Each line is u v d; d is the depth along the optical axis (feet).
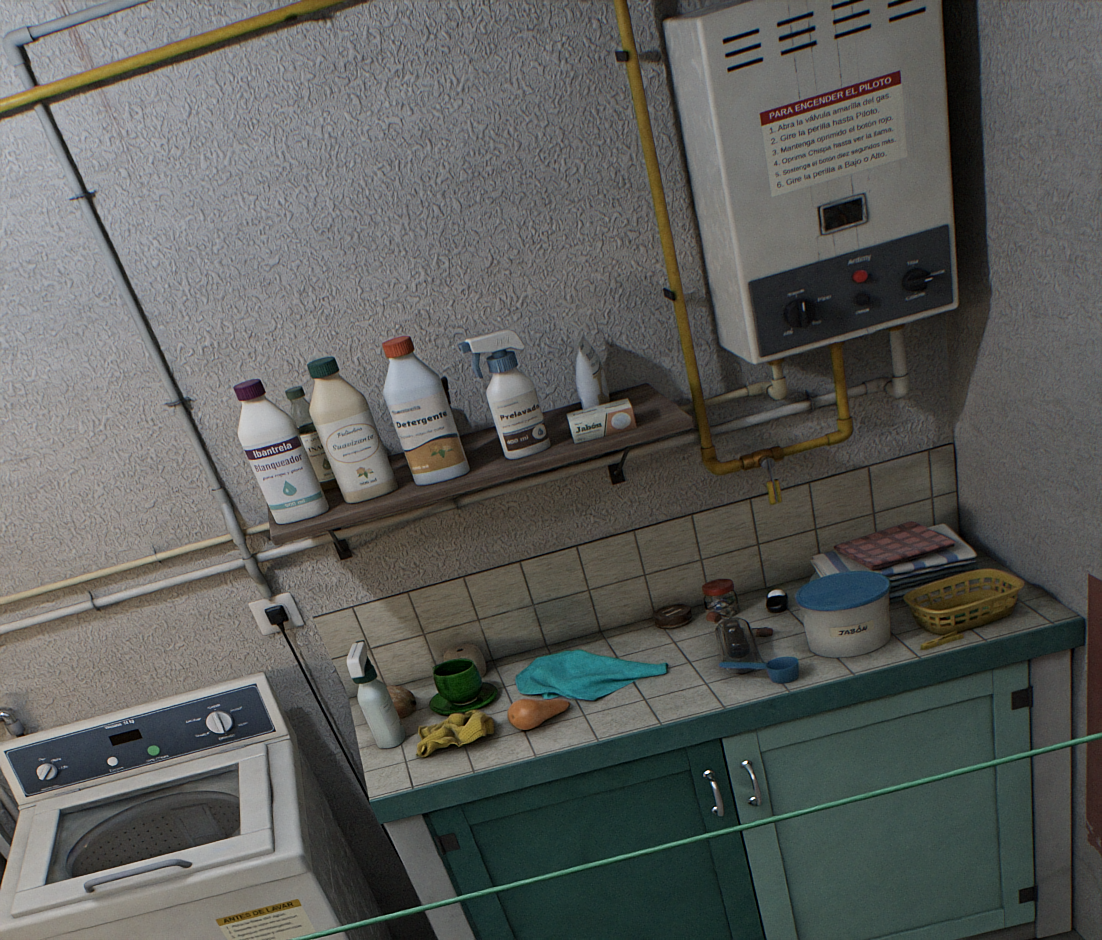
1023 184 6.560
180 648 8.952
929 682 7.767
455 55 6.814
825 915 9.061
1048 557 7.747
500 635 9.046
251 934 8.029
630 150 7.172
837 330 7.269
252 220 7.247
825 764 8.198
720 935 9.105
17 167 6.986
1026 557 8.023
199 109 6.880
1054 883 9.089
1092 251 6.200
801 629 8.353
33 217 7.149
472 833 8.331
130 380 7.758
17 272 7.323
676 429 7.278
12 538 8.339
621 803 8.270
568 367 7.917
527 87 6.935
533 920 8.868
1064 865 8.984
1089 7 5.578
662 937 9.072
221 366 7.748
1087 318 6.444
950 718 8.043
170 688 9.151
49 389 7.754
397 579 8.745
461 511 8.466
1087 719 8.019
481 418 8.078
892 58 6.435
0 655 8.876
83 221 7.182
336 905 8.181
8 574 8.497
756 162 6.691
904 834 8.632
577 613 8.982
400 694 8.753
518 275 7.549
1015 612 7.823
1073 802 8.660
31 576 8.519
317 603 8.813
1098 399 6.612
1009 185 6.687
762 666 7.865
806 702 7.789
